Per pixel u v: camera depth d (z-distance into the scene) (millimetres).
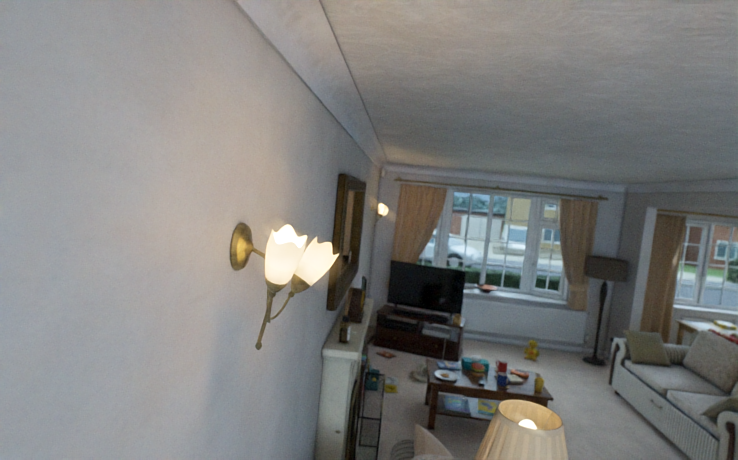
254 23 906
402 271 5820
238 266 933
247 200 984
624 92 1543
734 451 3127
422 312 5826
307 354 1941
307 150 1533
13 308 401
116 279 546
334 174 2186
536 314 6221
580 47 1160
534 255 6489
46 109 416
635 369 4498
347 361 2436
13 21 373
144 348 625
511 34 1116
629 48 1134
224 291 903
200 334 808
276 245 826
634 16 951
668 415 3857
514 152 3589
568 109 1883
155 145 602
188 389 781
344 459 2650
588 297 6176
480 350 5927
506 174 6104
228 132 842
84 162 472
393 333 5639
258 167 1036
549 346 6258
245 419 1133
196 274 766
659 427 3963
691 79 1334
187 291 739
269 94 1062
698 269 6168
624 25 1000
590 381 5200
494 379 3907
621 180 5411
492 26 1077
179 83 647
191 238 734
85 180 476
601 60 1243
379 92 1902
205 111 739
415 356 5478
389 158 5412
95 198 494
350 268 3225
